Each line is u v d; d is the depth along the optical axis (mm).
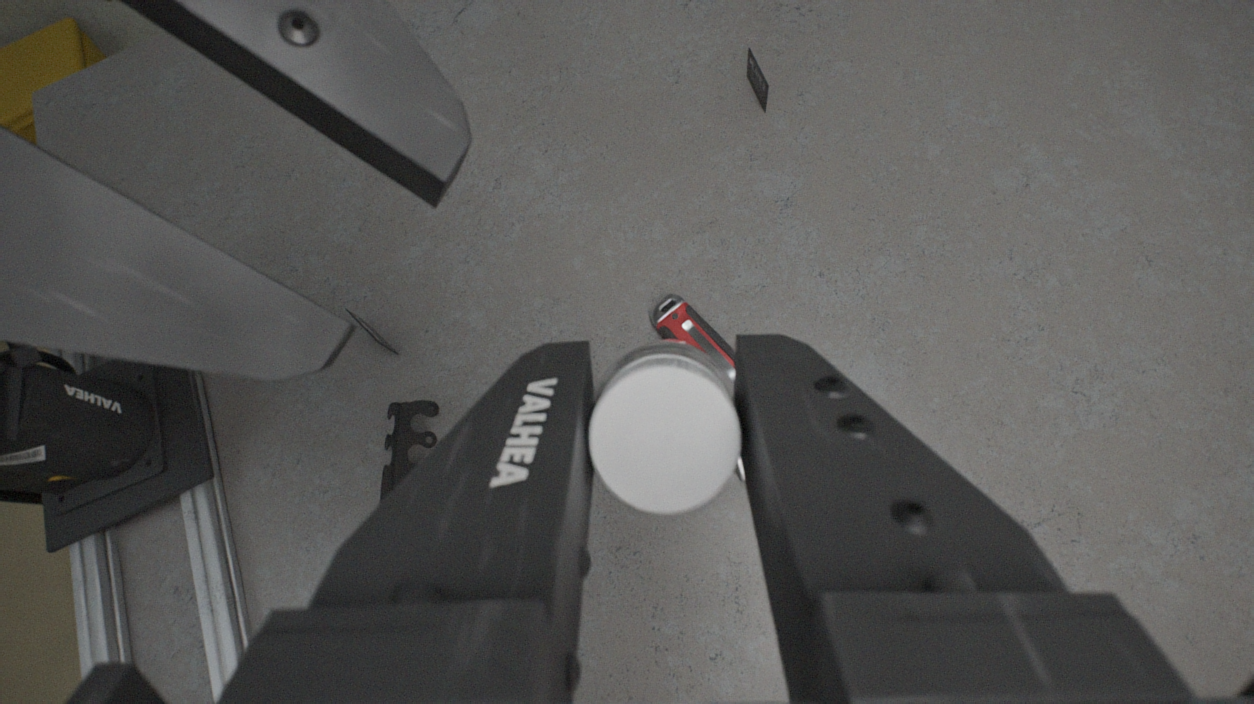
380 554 90
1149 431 386
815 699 76
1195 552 362
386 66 110
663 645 386
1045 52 480
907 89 487
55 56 1347
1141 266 419
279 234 526
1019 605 70
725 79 514
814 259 453
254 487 457
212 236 536
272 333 104
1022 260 431
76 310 94
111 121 597
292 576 432
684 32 535
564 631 89
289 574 432
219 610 411
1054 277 424
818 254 453
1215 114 445
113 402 423
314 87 105
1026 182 449
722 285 456
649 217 482
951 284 433
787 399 115
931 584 75
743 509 405
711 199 480
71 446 396
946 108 477
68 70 1327
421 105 112
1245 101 445
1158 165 439
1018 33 489
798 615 83
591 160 507
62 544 435
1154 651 64
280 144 558
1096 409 394
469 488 100
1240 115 443
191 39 114
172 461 443
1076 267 424
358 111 108
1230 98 448
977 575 81
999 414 401
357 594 84
